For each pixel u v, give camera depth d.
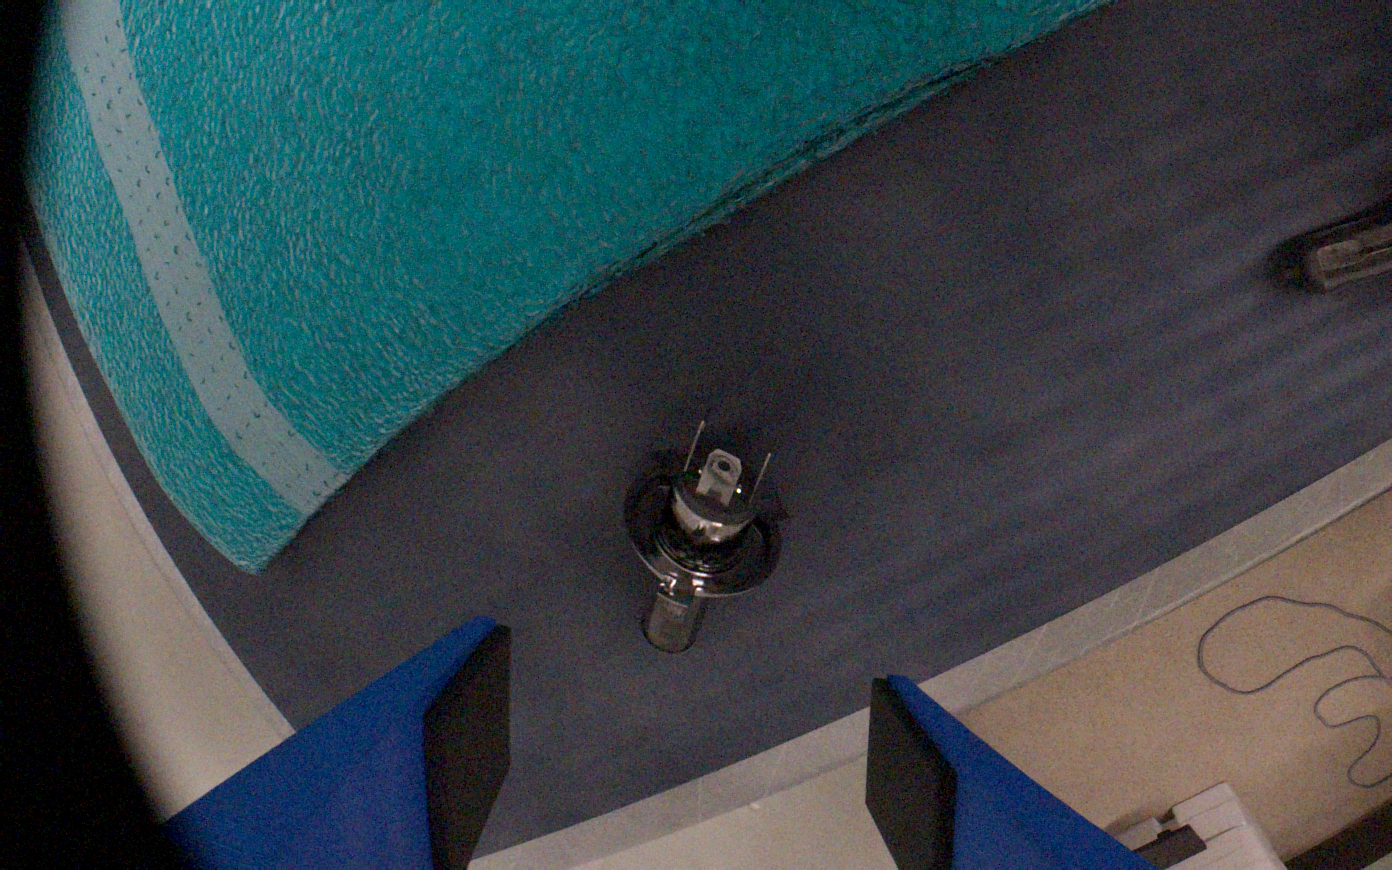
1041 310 0.223
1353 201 0.250
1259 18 0.229
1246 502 0.258
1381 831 1.415
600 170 0.155
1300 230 0.246
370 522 0.156
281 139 0.117
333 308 0.129
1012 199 0.215
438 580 0.167
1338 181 0.247
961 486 0.224
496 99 0.143
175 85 0.097
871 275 0.205
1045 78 0.212
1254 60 0.231
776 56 0.168
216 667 0.163
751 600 0.207
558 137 0.149
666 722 0.201
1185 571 0.261
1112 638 0.257
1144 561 0.249
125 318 0.095
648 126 0.158
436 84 0.134
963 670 0.240
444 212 0.140
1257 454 0.256
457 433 0.166
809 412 0.205
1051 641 0.249
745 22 0.162
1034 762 1.169
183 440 0.107
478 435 0.169
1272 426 0.256
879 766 0.084
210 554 0.127
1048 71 0.212
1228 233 0.238
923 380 0.215
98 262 0.088
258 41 0.110
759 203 0.191
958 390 0.219
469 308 0.148
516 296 0.153
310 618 0.147
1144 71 0.221
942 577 0.227
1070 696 1.168
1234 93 0.231
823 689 0.219
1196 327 0.240
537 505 0.178
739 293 0.193
